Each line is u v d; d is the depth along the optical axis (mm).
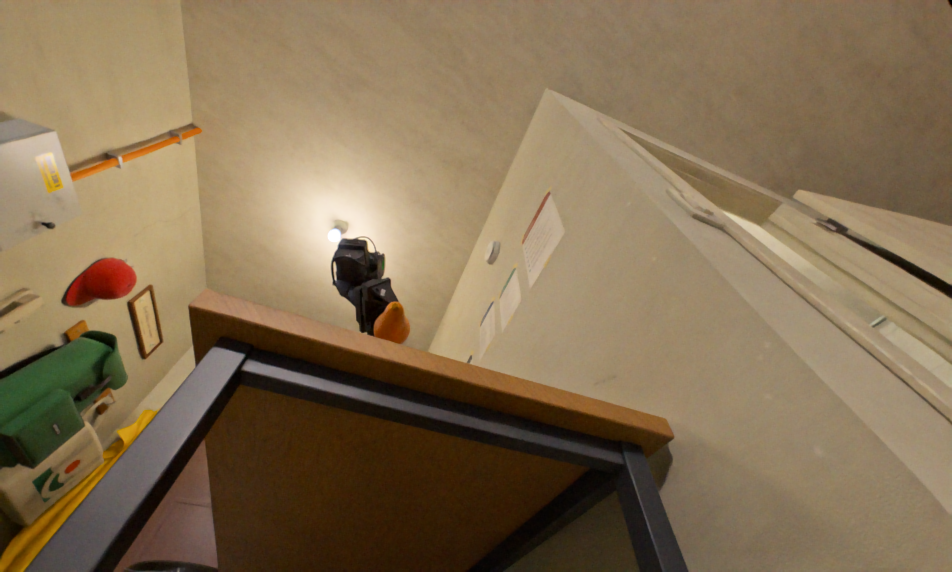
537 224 1209
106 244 1559
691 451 421
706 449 405
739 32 1541
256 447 478
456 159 1902
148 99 1536
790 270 562
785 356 357
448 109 1757
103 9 1256
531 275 1116
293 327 355
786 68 1613
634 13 1511
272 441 468
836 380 333
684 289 507
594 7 1503
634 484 397
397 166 1934
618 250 698
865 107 1698
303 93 1735
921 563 241
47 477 1514
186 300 2285
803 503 310
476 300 1727
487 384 391
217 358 334
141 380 2100
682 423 444
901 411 332
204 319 341
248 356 352
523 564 678
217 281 2441
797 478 319
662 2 1488
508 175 1901
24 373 1297
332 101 1752
